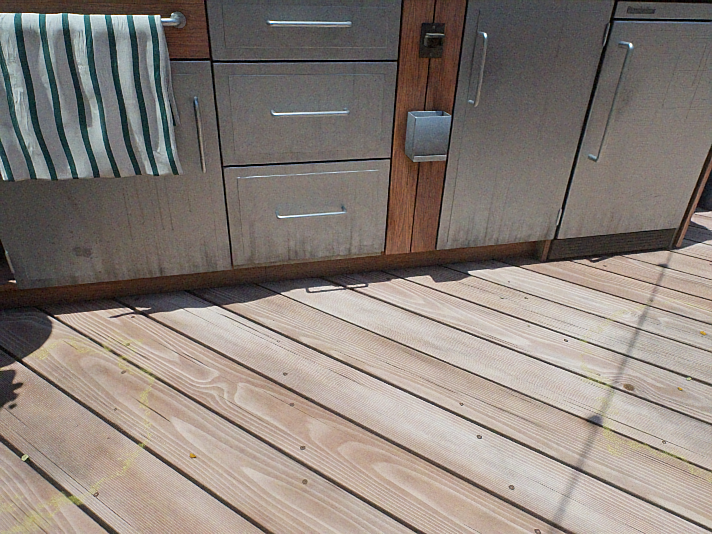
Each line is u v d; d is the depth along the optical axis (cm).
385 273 178.9
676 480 108.7
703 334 153.6
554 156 165.4
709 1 164.6
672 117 169.0
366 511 100.3
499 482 107.0
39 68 113.4
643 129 168.6
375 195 156.8
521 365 139.0
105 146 123.9
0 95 114.2
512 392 130.0
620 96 154.3
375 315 156.9
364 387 129.9
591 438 117.9
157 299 160.7
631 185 179.1
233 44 126.4
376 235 164.3
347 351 141.8
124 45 114.7
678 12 151.3
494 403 126.5
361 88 139.4
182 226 146.7
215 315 154.3
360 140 146.8
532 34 143.4
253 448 112.5
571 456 113.3
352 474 107.6
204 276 164.5
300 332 148.5
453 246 173.9
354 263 176.0
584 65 152.0
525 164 164.2
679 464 112.3
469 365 138.4
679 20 155.4
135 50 116.0
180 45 123.9
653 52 155.4
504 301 165.9
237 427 117.5
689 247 203.6
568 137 163.1
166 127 125.7
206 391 127.0
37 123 117.8
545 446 115.5
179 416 119.7
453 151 156.0
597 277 181.0
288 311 157.2
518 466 110.6
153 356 137.6
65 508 98.7
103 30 112.6
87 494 101.5
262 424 118.5
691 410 126.6
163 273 152.9
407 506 101.5
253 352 140.3
